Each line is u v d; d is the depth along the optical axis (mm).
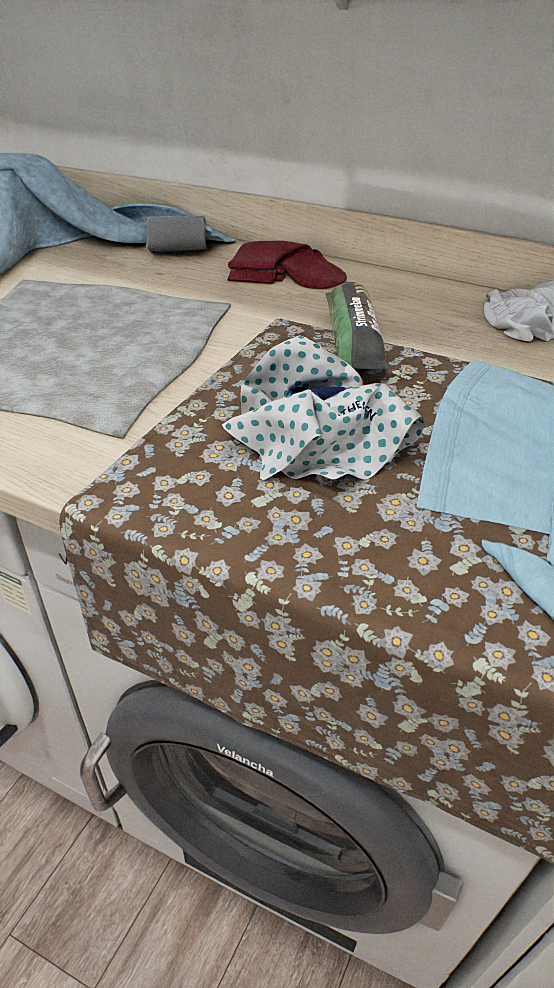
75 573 578
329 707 521
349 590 477
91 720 926
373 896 766
